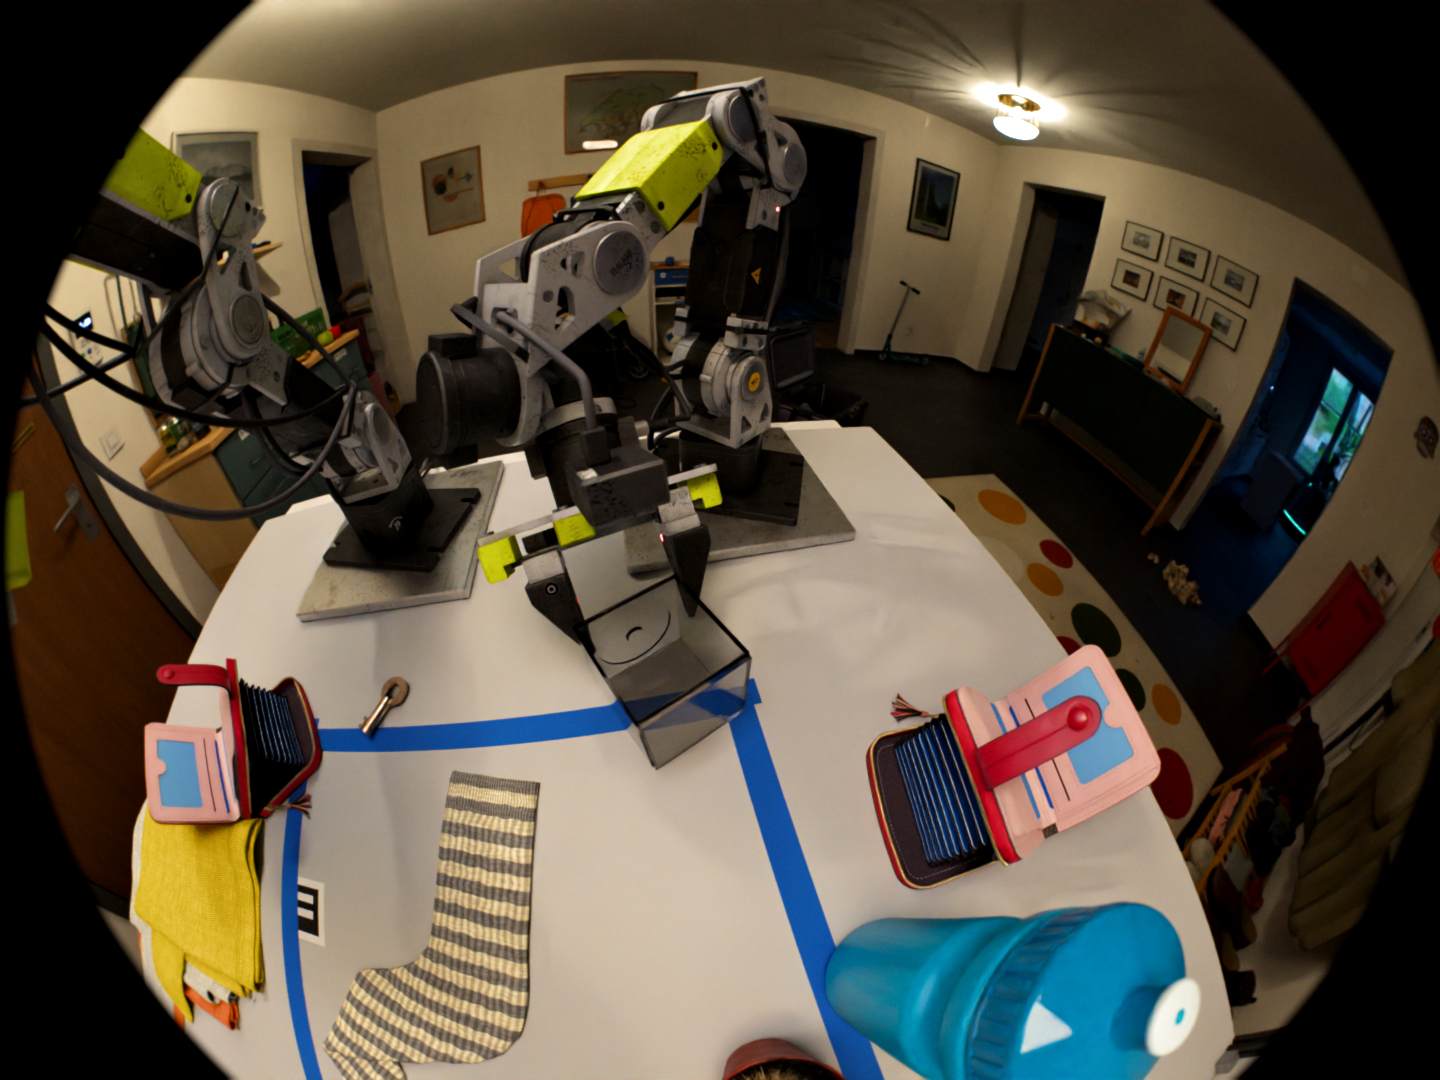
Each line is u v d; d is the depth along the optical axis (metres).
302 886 0.127
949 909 0.177
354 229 1.872
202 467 0.537
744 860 0.208
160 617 0.468
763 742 0.266
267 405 0.158
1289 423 2.357
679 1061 0.112
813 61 1.488
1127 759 0.170
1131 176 1.263
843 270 4.841
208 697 0.195
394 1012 0.088
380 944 0.124
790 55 1.436
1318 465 1.805
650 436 0.446
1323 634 0.626
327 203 1.577
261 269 0.794
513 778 0.232
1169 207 1.126
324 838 0.162
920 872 0.196
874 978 0.105
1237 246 0.790
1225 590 1.526
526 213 2.080
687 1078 0.103
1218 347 1.243
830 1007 0.139
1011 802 0.168
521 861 0.189
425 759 0.229
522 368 0.183
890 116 2.031
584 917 0.174
